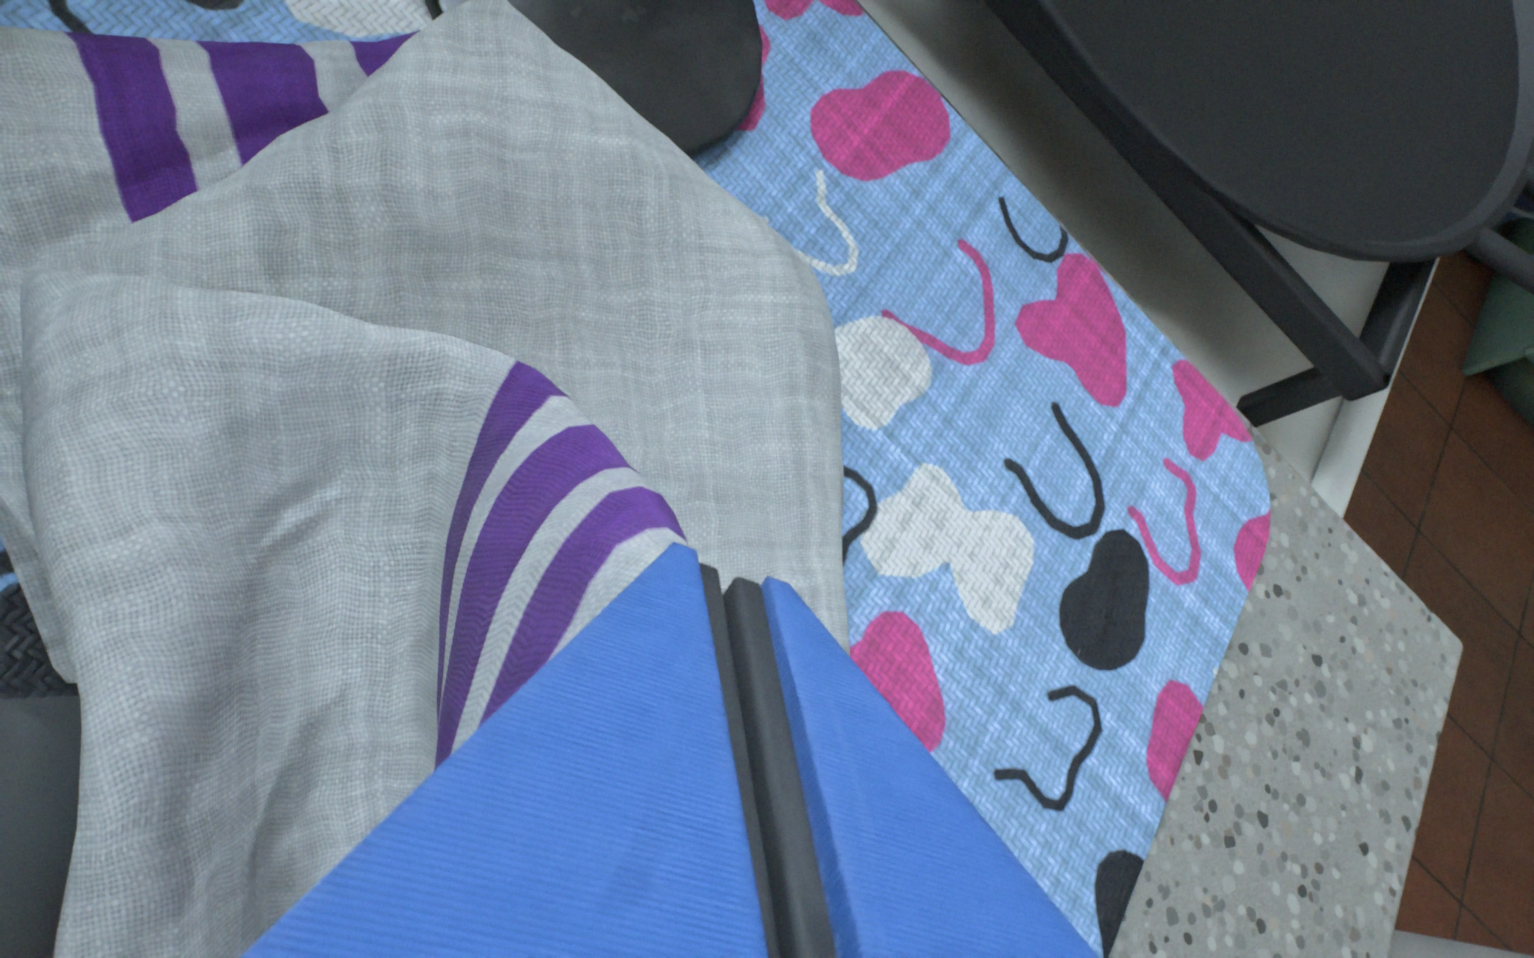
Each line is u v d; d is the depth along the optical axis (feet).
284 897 0.501
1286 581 0.974
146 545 0.439
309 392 0.497
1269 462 1.008
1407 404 6.458
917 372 0.834
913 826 0.195
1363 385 1.045
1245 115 1.017
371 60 0.682
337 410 0.506
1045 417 0.885
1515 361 6.760
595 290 0.664
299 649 0.506
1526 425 6.973
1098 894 0.778
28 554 0.533
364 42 0.688
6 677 0.520
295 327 0.490
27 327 0.490
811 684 0.214
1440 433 6.529
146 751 0.415
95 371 0.459
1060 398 0.898
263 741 0.483
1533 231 7.335
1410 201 1.108
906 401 0.821
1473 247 1.130
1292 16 1.100
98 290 0.482
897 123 0.897
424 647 0.506
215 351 0.470
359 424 0.512
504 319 0.641
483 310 0.635
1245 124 1.013
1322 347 1.039
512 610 0.339
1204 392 0.984
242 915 0.466
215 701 0.444
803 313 0.706
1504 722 6.027
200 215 0.589
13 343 0.547
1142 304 1.119
